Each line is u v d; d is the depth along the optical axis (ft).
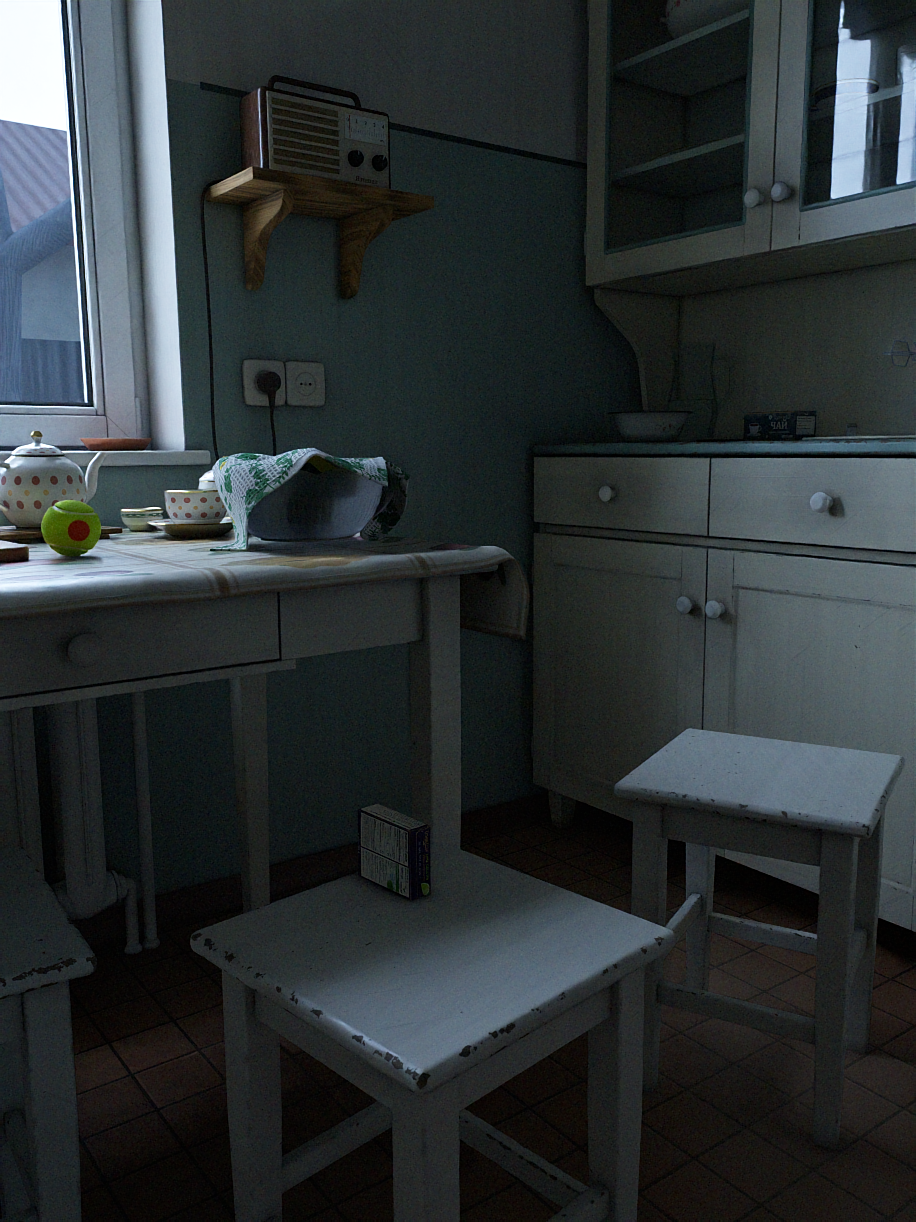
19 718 5.407
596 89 7.401
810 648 5.872
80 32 6.024
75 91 6.048
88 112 6.076
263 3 6.125
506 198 7.327
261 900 6.012
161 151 5.983
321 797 7.011
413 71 6.768
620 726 7.160
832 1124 4.313
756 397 7.705
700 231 6.774
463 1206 4.022
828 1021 4.251
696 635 6.503
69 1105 3.098
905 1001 5.474
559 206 7.618
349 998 2.760
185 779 6.412
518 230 7.423
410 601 4.191
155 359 6.376
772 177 6.319
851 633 5.654
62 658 3.400
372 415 6.891
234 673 3.769
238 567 3.582
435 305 7.082
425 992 2.787
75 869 5.693
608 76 7.289
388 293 6.853
